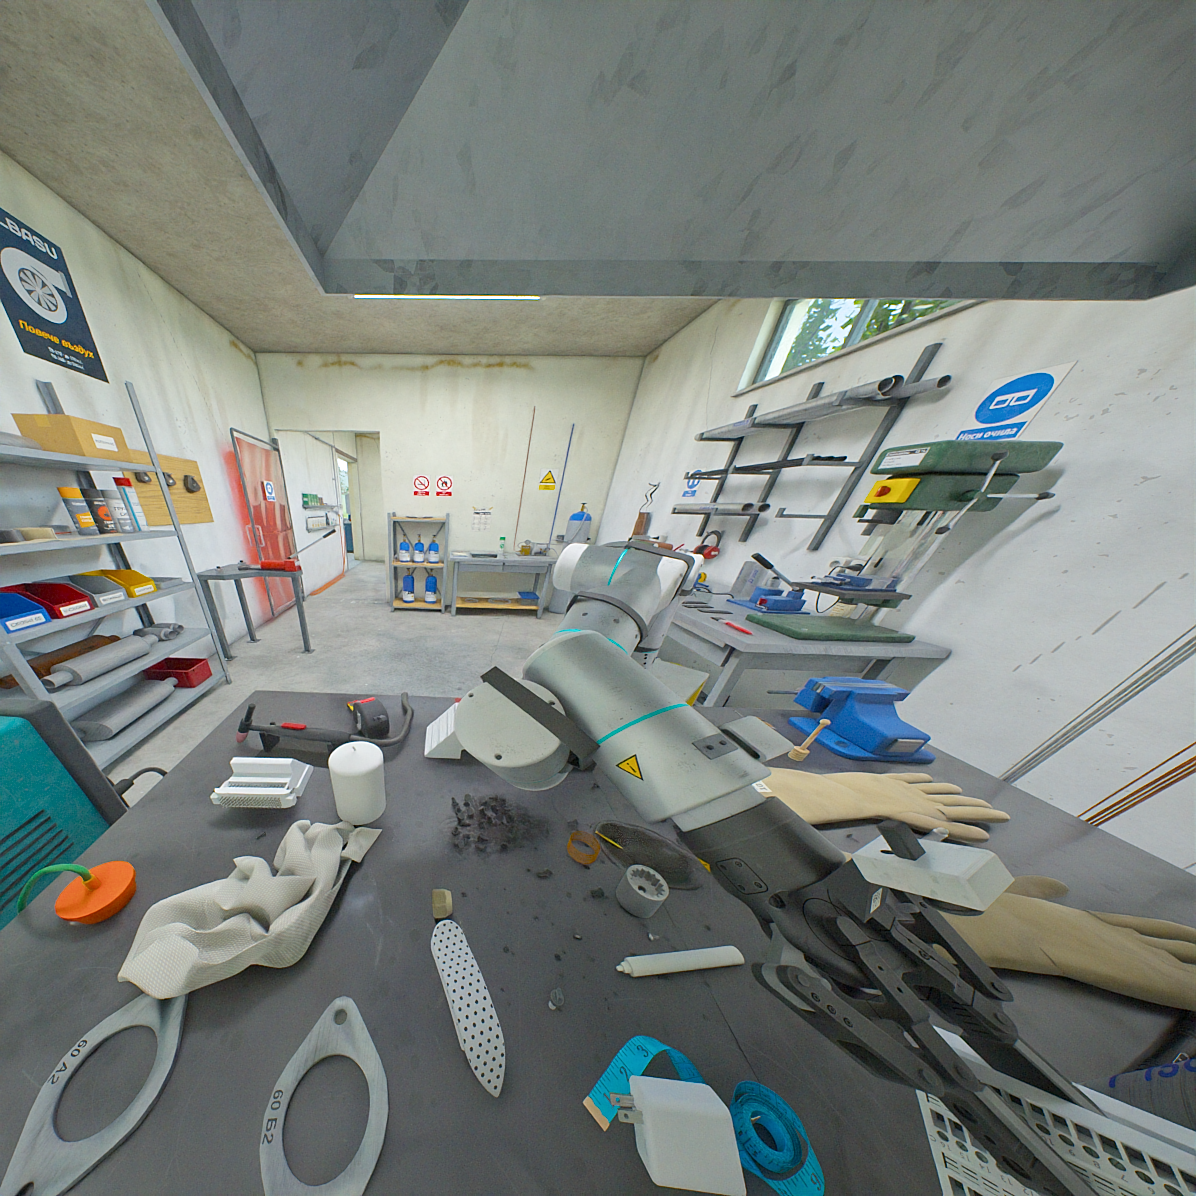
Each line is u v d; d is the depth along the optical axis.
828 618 1.344
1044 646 0.970
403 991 0.320
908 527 1.083
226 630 2.972
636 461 3.149
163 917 0.355
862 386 1.251
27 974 0.326
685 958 0.338
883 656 1.214
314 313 2.505
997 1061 0.171
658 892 0.379
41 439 1.400
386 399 3.323
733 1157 0.227
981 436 1.103
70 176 1.482
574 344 2.886
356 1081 0.270
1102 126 0.260
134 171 1.453
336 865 0.400
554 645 0.337
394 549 4.047
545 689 0.318
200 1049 0.284
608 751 0.279
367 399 3.329
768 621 1.300
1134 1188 0.136
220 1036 0.291
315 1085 0.267
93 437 1.462
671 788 0.240
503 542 3.869
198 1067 0.275
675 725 0.260
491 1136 0.247
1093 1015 0.315
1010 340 1.056
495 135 0.275
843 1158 0.242
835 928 0.192
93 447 1.463
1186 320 0.803
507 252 0.340
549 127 0.270
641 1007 0.313
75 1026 0.295
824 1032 0.175
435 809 0.514
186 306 2.355
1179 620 0.794
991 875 0.154
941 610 1.174
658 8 0.225
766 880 0.206
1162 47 0.231
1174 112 0.254
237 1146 0.241
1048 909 0.375
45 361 1.562
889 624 1.308
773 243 0.327
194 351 2.448
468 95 0.258
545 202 0.307
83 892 0.368
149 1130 0.247
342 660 2.767
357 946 0.352
